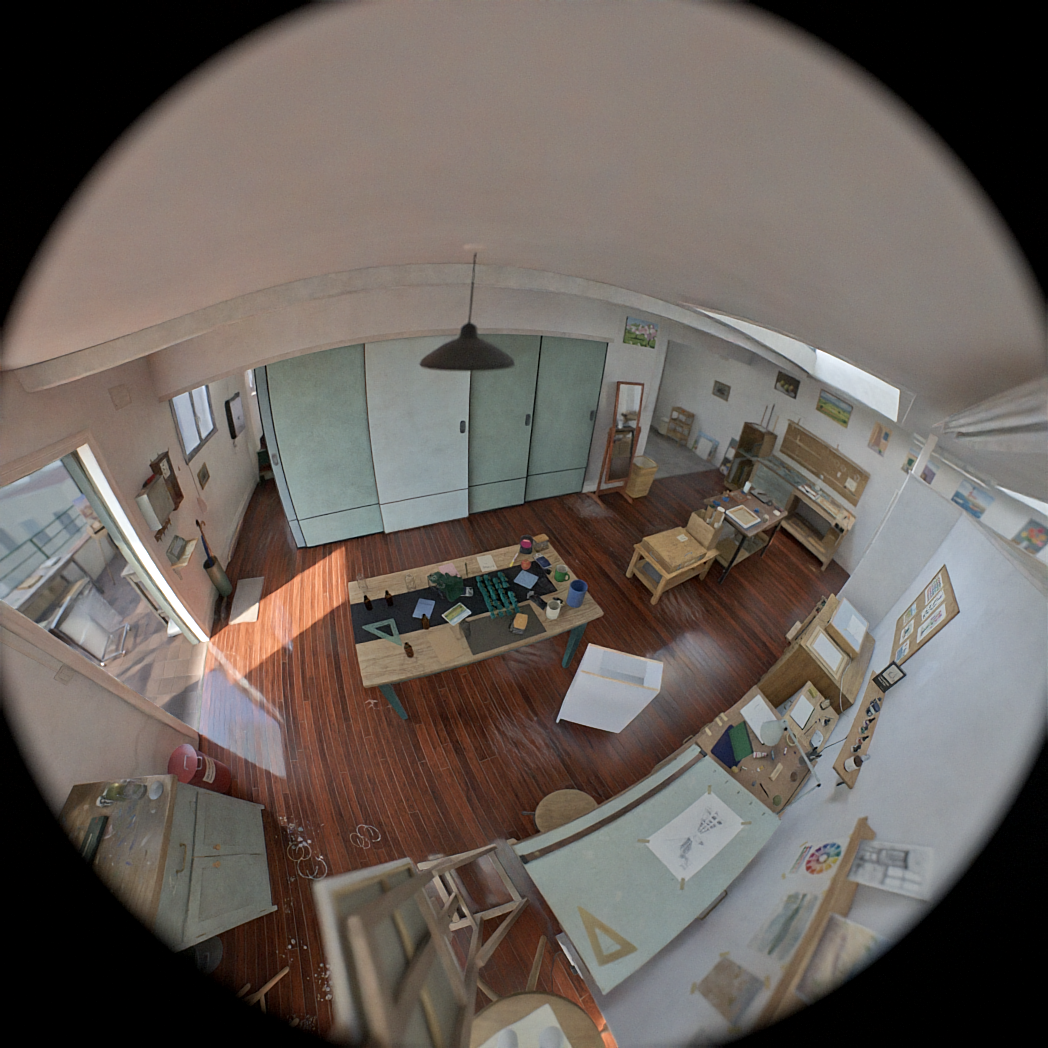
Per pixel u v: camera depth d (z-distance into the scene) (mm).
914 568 1438
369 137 156
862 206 110
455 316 2517
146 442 1269
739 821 771
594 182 311
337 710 1869
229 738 1298
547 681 2374
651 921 461
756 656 2541
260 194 194
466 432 3334
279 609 2469
